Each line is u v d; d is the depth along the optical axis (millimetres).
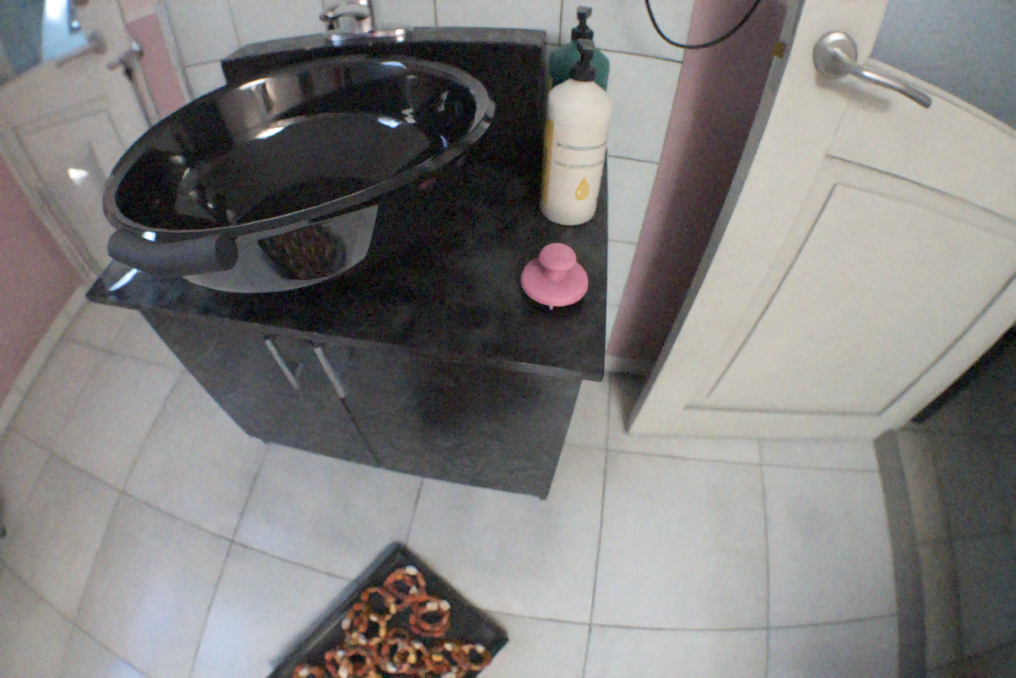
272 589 911
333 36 596
